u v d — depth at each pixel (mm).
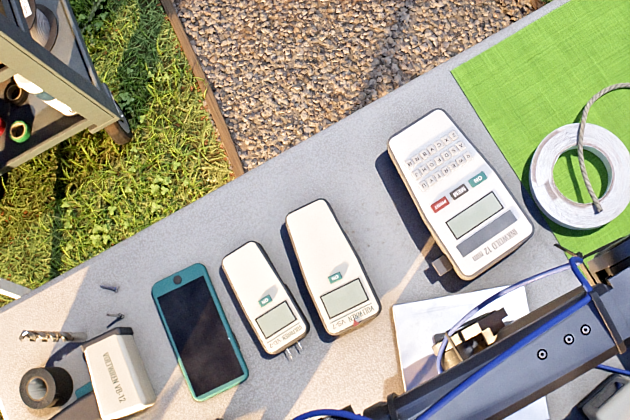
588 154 940
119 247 913
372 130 963
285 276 895
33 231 1656
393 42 1809
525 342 480
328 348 861
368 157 950
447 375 500
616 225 905
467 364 500
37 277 1614
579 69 985
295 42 1823
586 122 957
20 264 1626
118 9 1869
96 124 1554
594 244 897
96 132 1723
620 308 491
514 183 931
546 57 992
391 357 856
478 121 963
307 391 843
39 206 1678
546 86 977
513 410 486
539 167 912
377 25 1826
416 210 922
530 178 913
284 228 918
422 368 838
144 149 1722
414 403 493
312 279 863
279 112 1753
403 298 882
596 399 787
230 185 941
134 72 1802
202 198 937
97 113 1517
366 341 863
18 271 1620
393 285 888
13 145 1527
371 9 1850
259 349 862
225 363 846
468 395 489
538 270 889
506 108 967
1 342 867
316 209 895
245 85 1784
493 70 988
